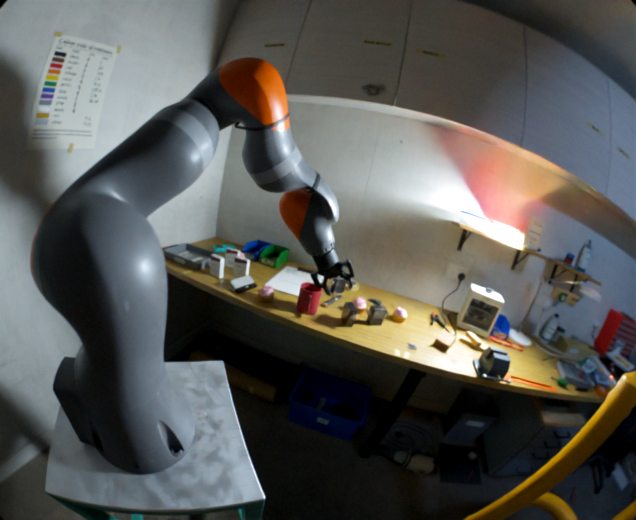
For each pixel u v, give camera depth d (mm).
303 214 654
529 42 502
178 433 324
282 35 848
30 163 366
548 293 990
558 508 277
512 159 918
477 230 928
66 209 168
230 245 1372
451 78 708
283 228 1397
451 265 1149
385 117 1077
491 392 1224
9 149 262
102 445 227
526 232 915
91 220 175
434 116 783
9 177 298
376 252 1267
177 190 329
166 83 780
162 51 661
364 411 1122
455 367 730
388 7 671
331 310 975
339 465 956
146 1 420
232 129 1342
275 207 1380
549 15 385
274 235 1425
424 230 1162
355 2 702
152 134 256
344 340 800
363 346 784
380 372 1433
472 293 964
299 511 685
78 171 575
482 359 733
